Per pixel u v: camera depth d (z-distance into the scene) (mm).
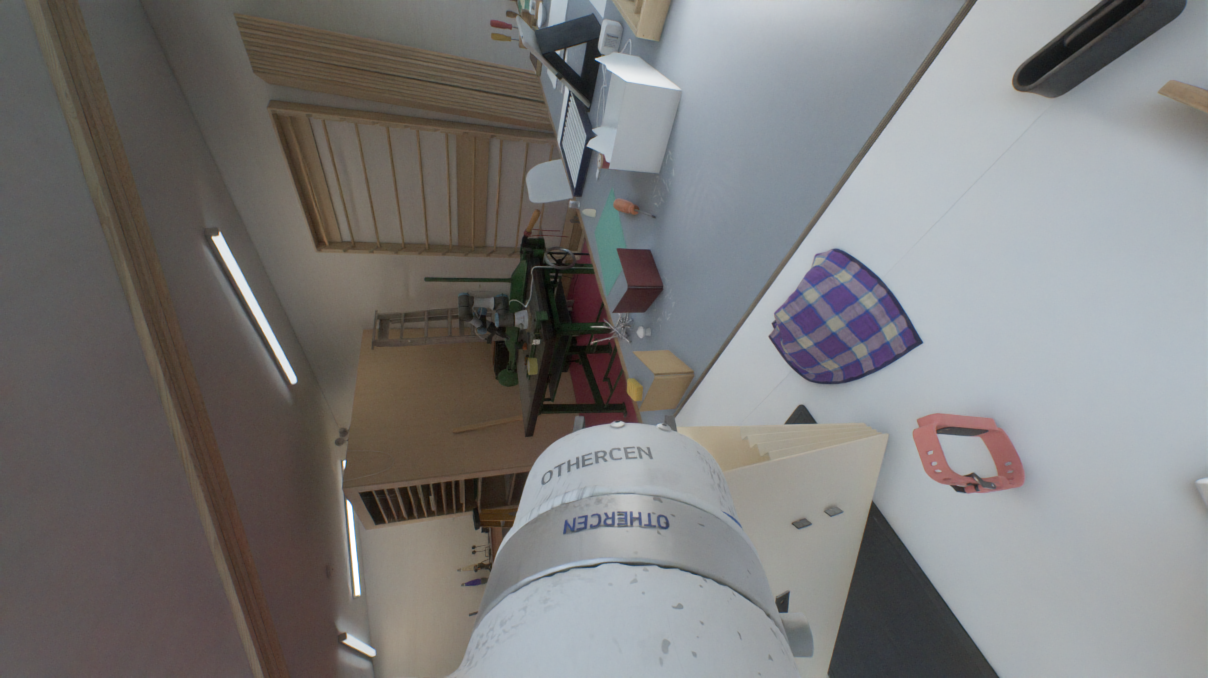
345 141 3401
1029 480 328
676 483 133
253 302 3363
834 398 496
